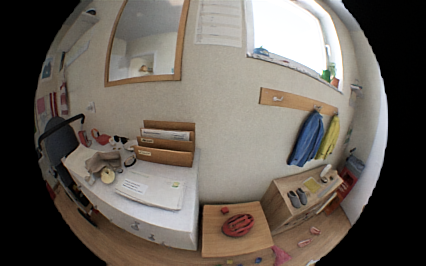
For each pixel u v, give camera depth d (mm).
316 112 455
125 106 486
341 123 538
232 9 334
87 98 452
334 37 307
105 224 341
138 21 328
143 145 412
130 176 281
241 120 518
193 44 407
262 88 452
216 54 424
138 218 162
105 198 168
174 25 360
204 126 525
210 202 729
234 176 632
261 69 442
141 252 268
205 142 552
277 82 459
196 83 463
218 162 593
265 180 661
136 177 285
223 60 432
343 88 433
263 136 547
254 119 517
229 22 362
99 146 399
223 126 526
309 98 461
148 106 491
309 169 672
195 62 434
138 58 402
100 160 289
